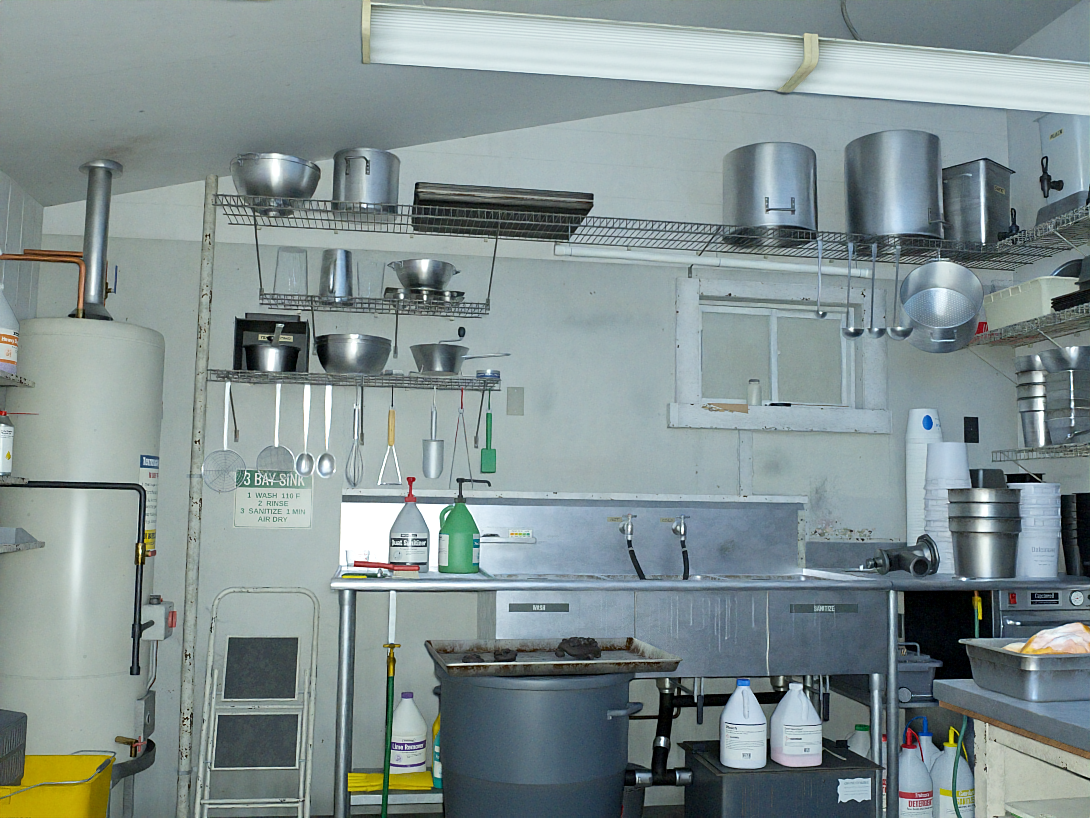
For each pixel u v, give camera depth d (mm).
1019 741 2059
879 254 4309
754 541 4121
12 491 3230
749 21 3545
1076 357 3585
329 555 3876
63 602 3175
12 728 2901
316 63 3131
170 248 3887
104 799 2989
